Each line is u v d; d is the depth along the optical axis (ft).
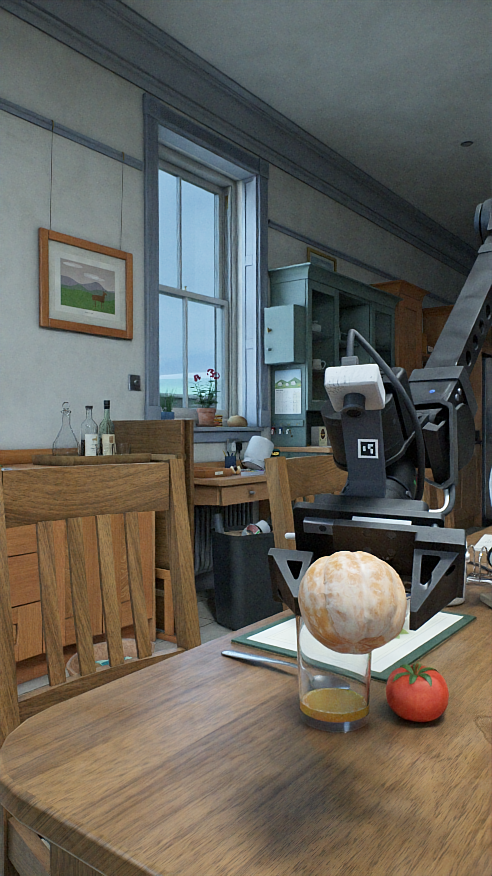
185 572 4.189
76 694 3.629
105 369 11.383
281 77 12.918
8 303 9.847
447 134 15.439
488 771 1.663
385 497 1.562
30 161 10.143
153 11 10.869
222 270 15.395
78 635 3.707
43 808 1.518
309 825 1.439
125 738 1.847
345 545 1.463
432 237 23.280
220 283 15.337
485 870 1.290
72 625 8.927
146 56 11.891
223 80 12.948
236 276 15.389
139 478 4.118
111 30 11.176
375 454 1.522
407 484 1.660
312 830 1.421
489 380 21.912
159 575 10.321
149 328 12.158
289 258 16.114
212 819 1.462
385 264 20.599
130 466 4.086
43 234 10.228
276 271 15.189
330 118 14.628
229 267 15.268
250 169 14.710
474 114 14.461
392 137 15.590
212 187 15.084
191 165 14.093
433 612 1.354
